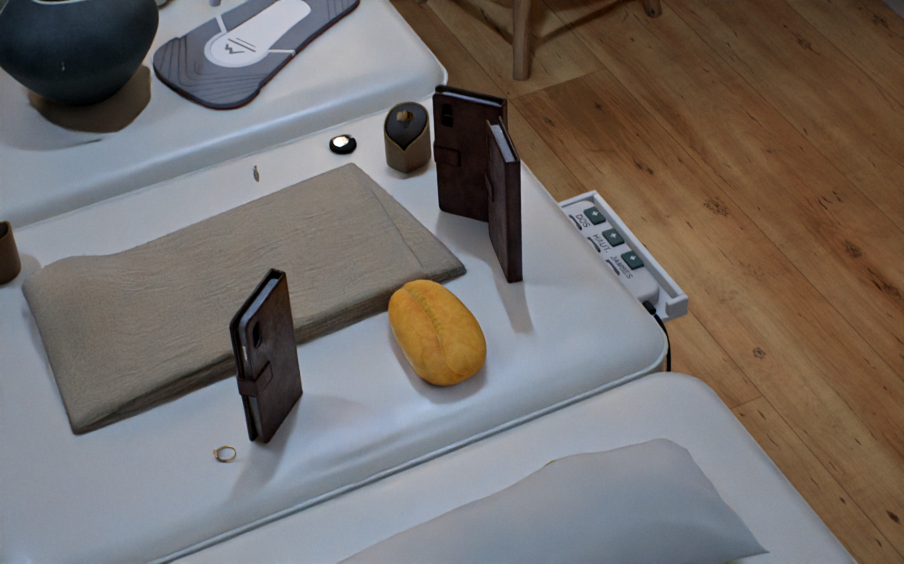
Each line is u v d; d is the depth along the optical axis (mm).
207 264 1863
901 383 2582
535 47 3214
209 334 1789
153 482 1677
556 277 1861
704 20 3256
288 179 1994
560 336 1798
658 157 2975
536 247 1896
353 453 1701
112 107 2102
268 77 2124
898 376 2592
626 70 3154
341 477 1693
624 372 1786
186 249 1884
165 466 1691
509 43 3226
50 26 2002
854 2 3279
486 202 1908
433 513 1637
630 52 3193
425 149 1989
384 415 1730
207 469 1686
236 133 2066
